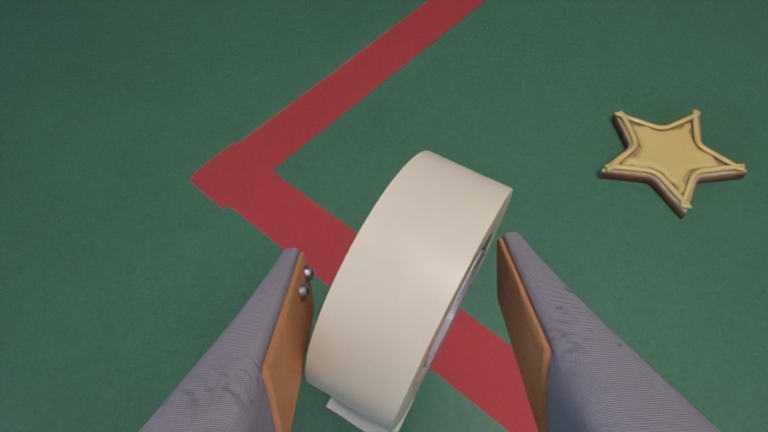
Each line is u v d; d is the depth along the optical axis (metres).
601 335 0.081
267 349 0.088
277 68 0.409
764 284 0.288
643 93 0.369
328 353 0.099
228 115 0.385
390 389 0.097
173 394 0.078
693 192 0.323
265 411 0.083
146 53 0.429
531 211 0.323
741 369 0.265
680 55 0.386
